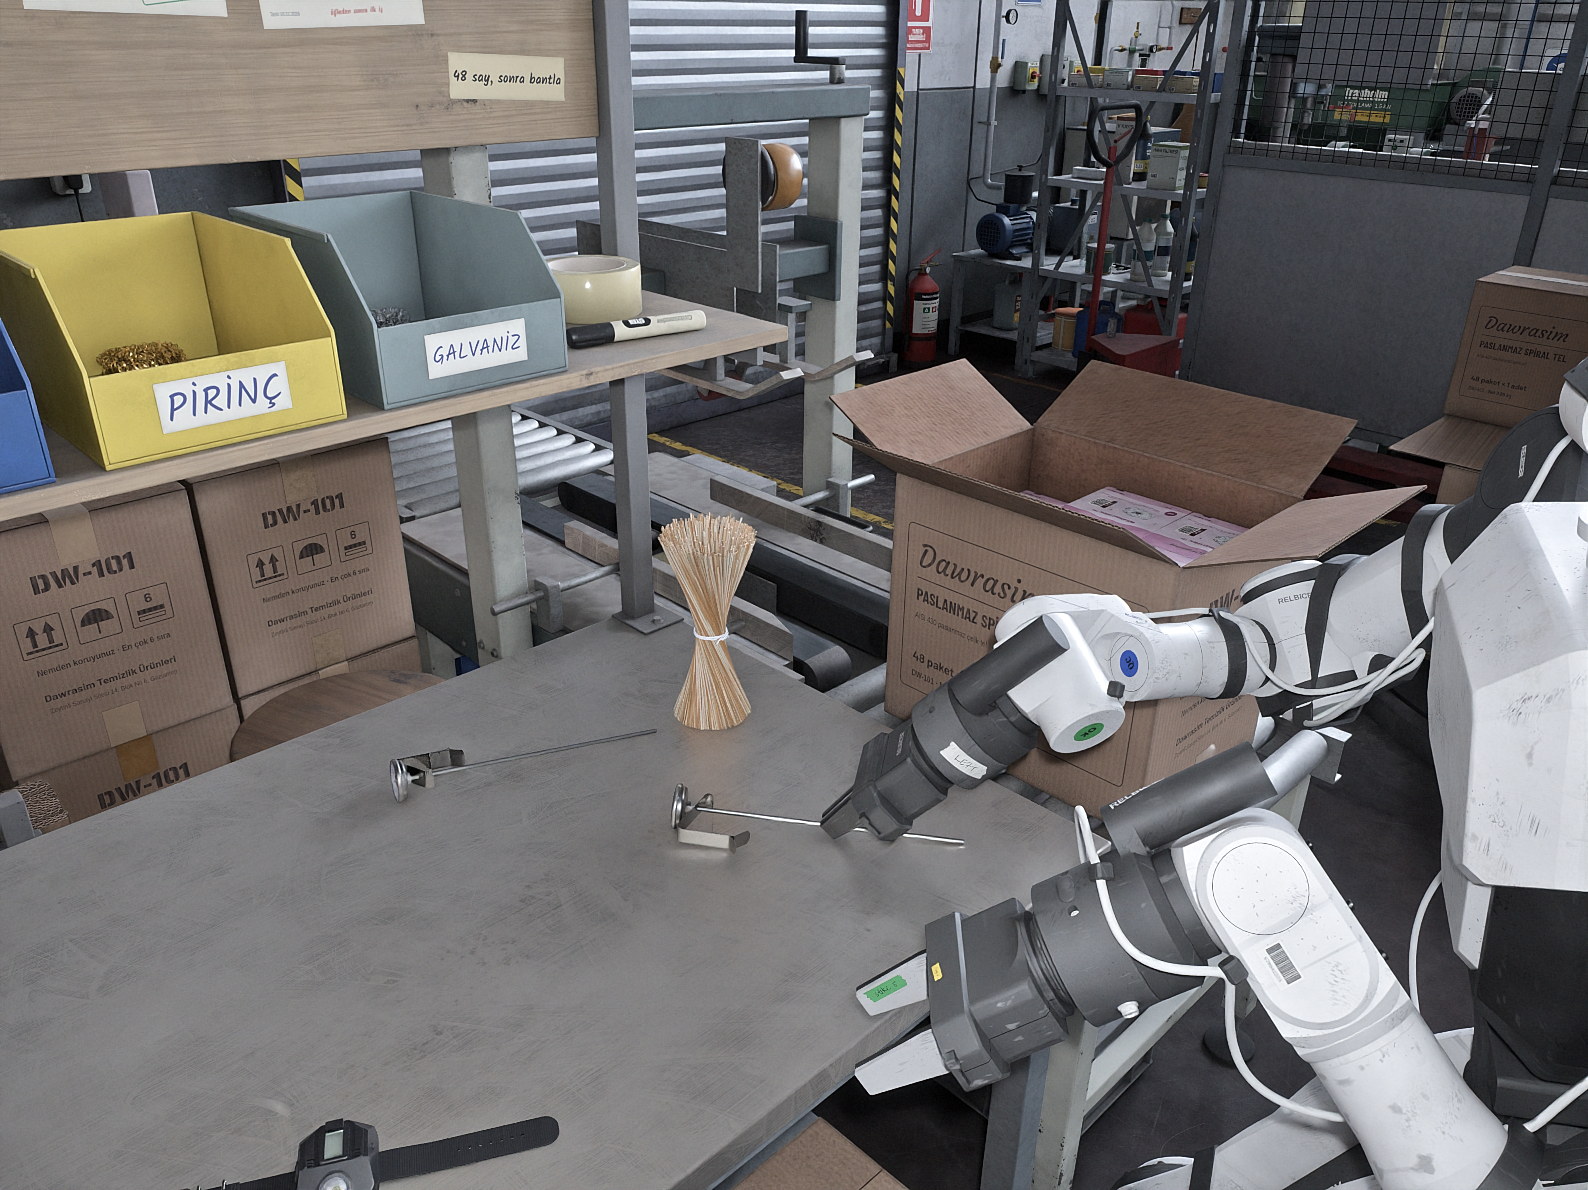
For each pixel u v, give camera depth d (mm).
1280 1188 972
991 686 957
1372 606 990
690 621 1934
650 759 1212
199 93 977
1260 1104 1842
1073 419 1691
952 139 5551
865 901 1022
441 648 2328
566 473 2586
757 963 953
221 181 3421
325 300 940
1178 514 1557
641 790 1164
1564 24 6265
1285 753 1599
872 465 4435
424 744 1232
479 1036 882
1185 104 6713
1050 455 1710
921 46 5212
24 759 1625
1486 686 630
